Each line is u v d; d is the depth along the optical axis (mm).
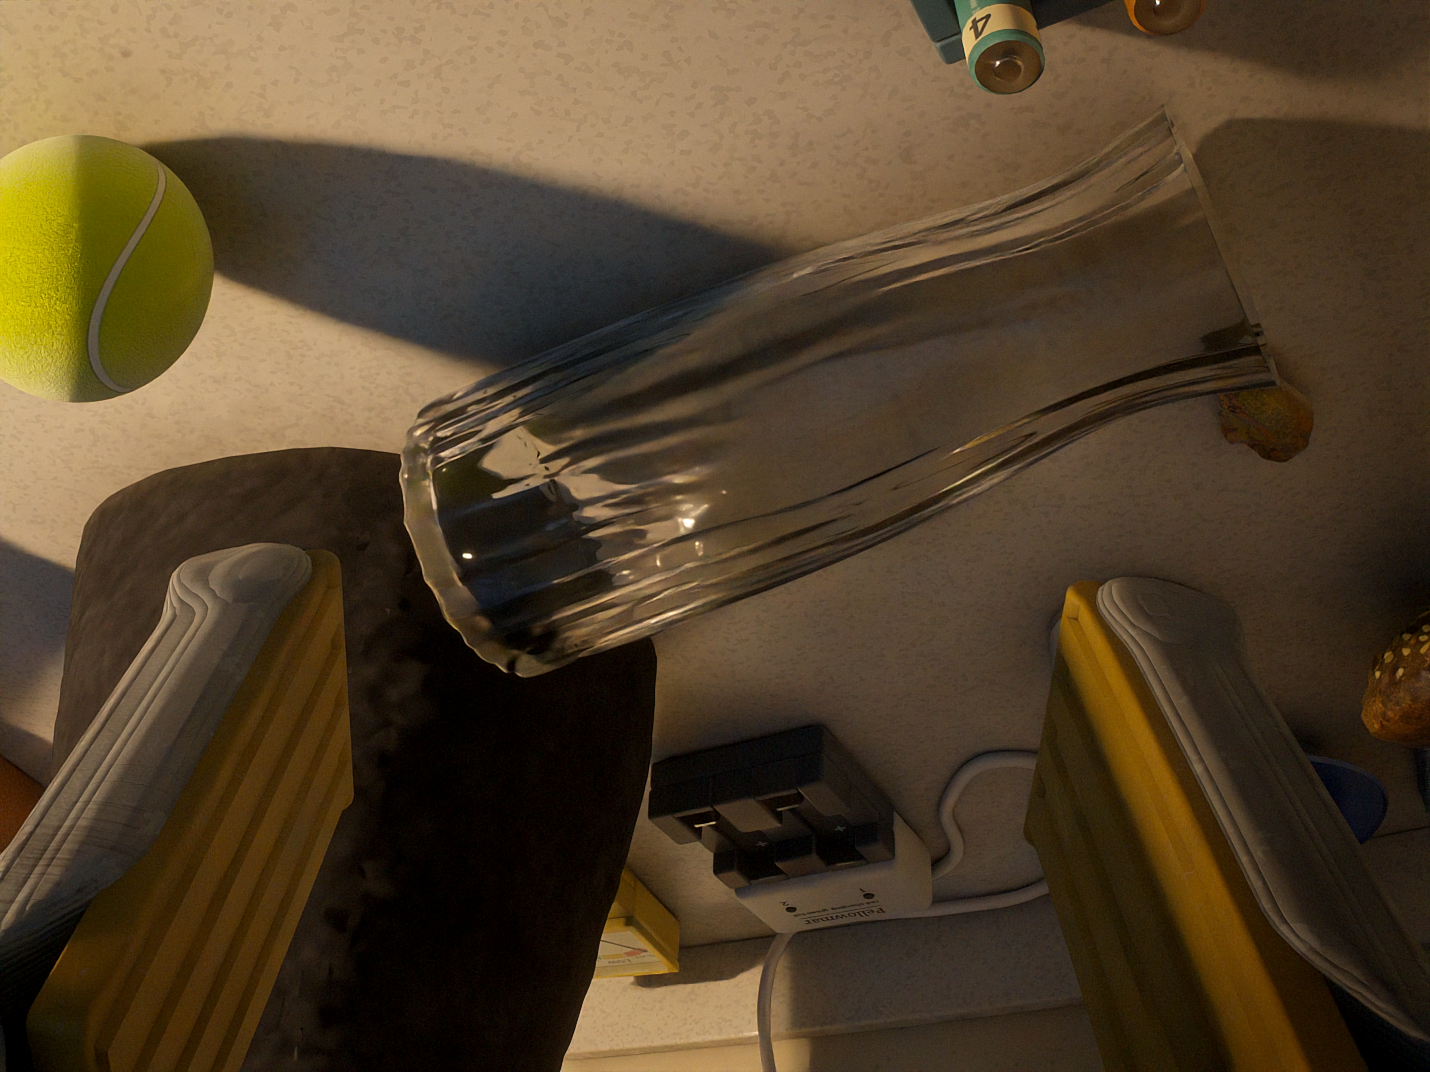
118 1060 82
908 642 513
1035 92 333
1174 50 317
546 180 380
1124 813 101
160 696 108
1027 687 524
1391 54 304
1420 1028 70
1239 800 88
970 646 510
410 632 430
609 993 756
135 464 499
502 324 423
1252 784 89
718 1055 714
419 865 403
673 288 402
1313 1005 73
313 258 414
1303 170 334
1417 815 556
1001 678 522
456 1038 396
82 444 495
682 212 381
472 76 358
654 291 404
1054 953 632
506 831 418
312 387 456
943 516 458
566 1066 759
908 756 573
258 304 432
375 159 383
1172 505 436
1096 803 106
